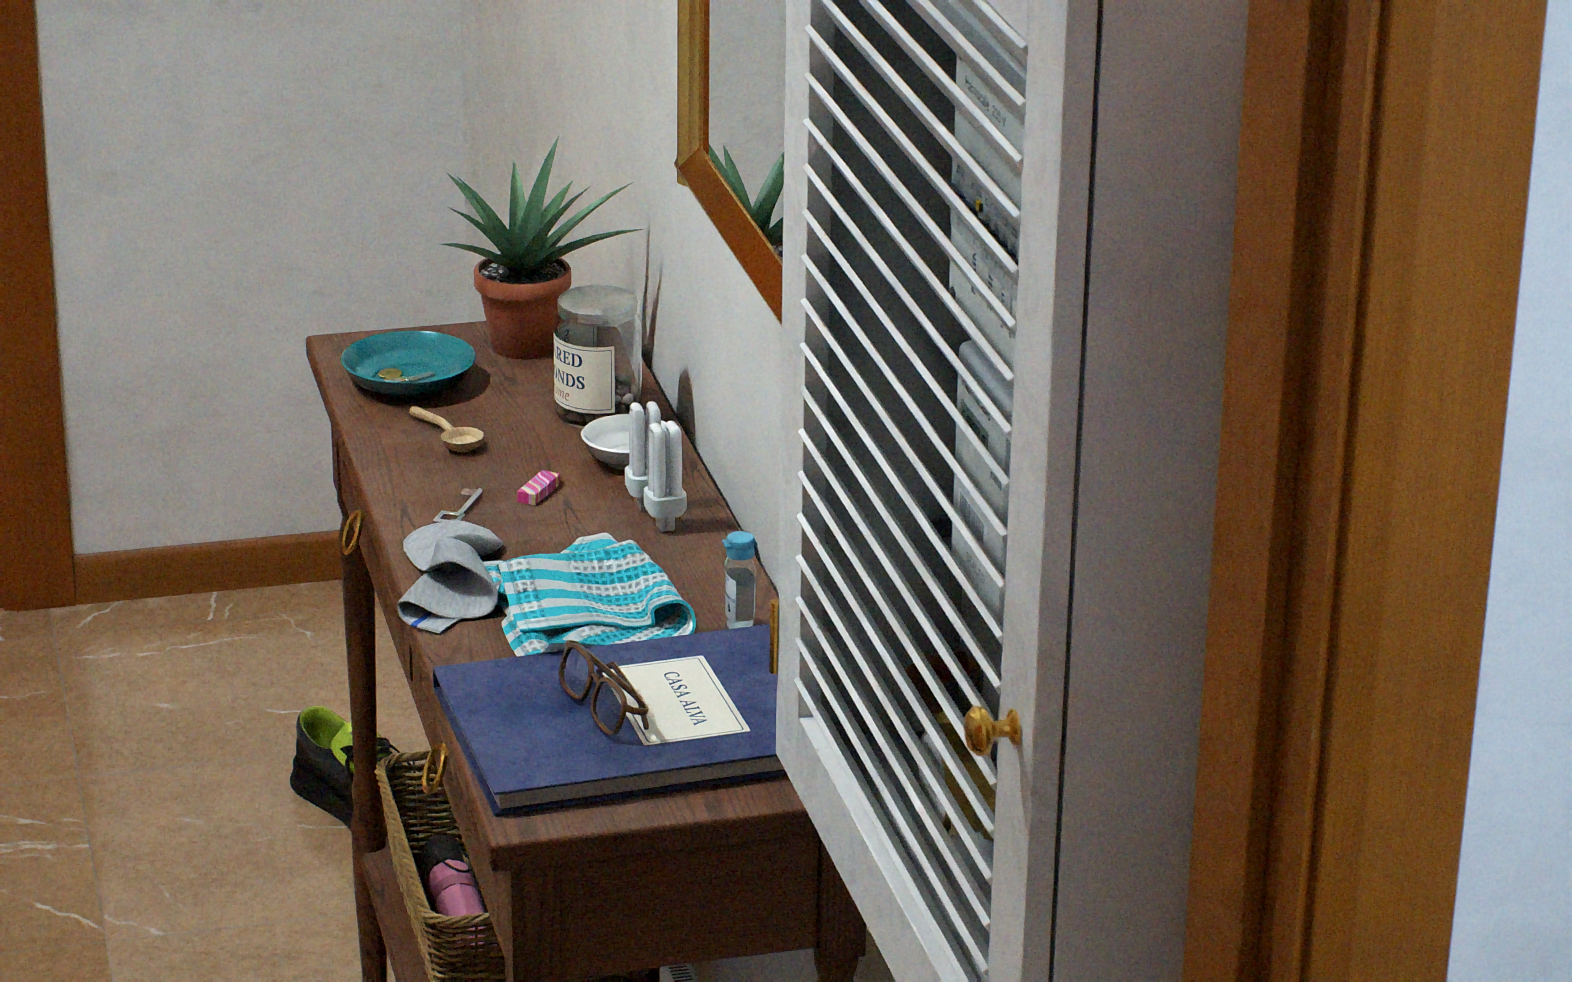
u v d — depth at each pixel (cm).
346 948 424.5
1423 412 178.6
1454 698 186.0
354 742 398.4
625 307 358.2
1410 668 184.6
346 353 371.0
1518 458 183.0
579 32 405.3
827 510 258.8
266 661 489.4
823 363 261.6
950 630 279.3
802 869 300.2
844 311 248.3
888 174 234.0
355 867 404.5
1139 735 217.2
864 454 271.2
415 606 325.4
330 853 444.0
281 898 434.4
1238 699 193.2
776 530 335.6
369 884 397.5
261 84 481.4
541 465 353.9
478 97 476.2
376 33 482.5
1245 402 191.5
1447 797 188.5
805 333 260.3
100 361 491.5
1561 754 191.2
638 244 384.5
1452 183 173.8
